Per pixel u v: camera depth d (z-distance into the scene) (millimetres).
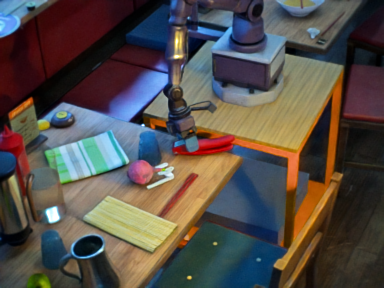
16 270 1860
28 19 2583
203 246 2217
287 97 2414
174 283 2101
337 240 2857
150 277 1844
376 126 2778
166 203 2046
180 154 2222
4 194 1779
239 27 2303
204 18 2929
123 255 1890
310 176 3180
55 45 2957
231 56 2335
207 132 2309
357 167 2936
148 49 3285
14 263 1881
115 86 3048
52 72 2991
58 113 2376
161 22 3384
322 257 2788
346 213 2989
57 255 1899
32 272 1853
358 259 2767
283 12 2943
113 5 3254
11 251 1917
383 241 2837
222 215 2645
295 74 2527
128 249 1907
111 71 3147
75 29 3049
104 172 2169
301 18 2895
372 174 3169
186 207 2028
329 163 2820
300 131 2259
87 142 2259
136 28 3349
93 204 2056
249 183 2781
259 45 2307
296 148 2191
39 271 1855
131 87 3035
